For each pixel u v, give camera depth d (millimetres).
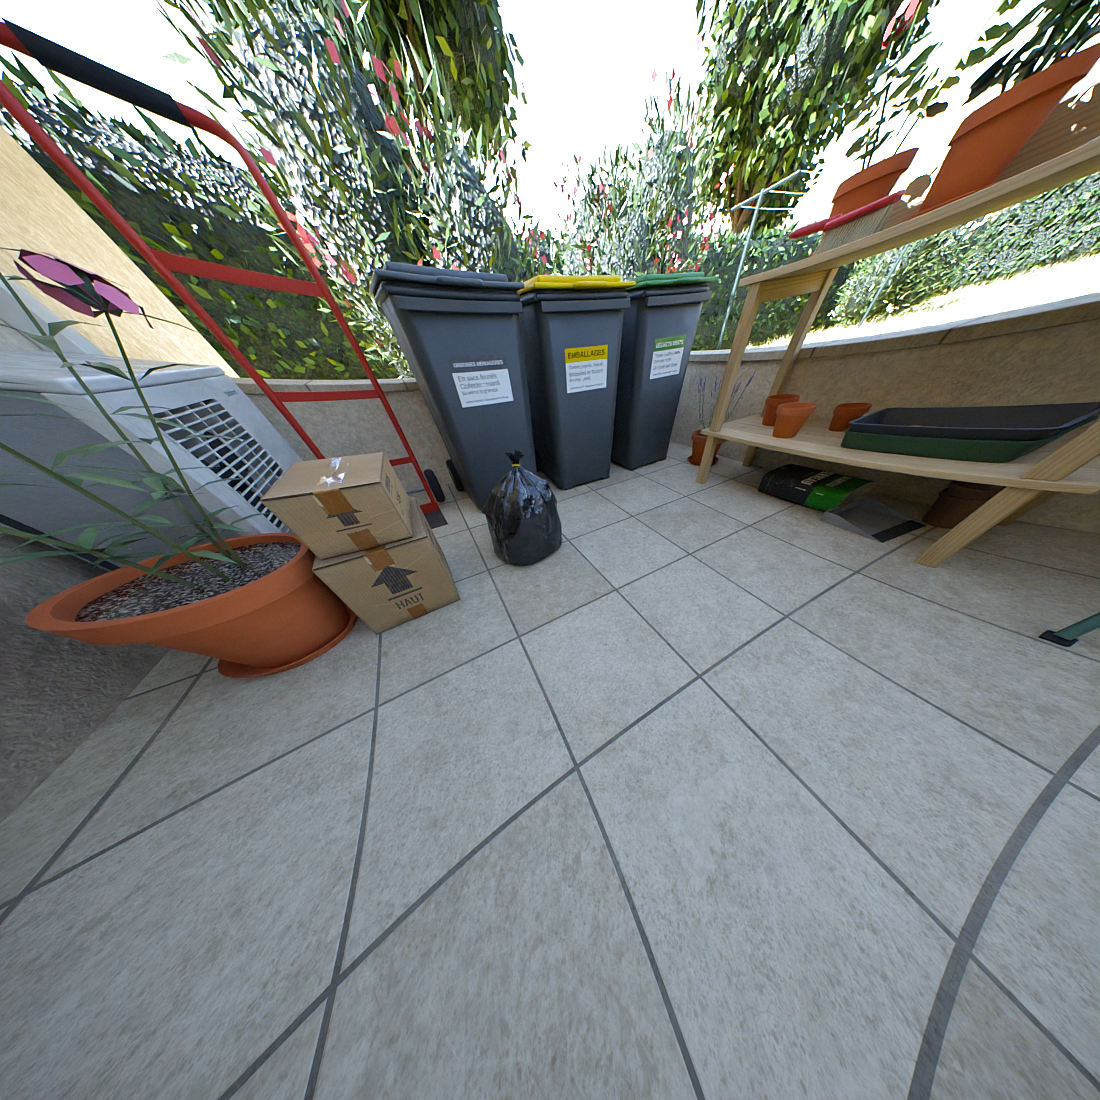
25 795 710
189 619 660
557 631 895
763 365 1651
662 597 985
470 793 595
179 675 882
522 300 1219
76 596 712
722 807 559
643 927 471
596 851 523
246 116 2294
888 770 607
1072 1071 441
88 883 599
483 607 996
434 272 1002
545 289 1144
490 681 776
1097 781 623
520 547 1088
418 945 480
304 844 576
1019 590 952
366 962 479
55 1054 495
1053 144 1026
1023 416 1041
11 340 1089
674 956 456
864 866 518
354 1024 452
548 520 1124
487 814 569
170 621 650
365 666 843
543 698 730
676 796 571
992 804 585
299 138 2364
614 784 588
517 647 857
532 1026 432
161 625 649
